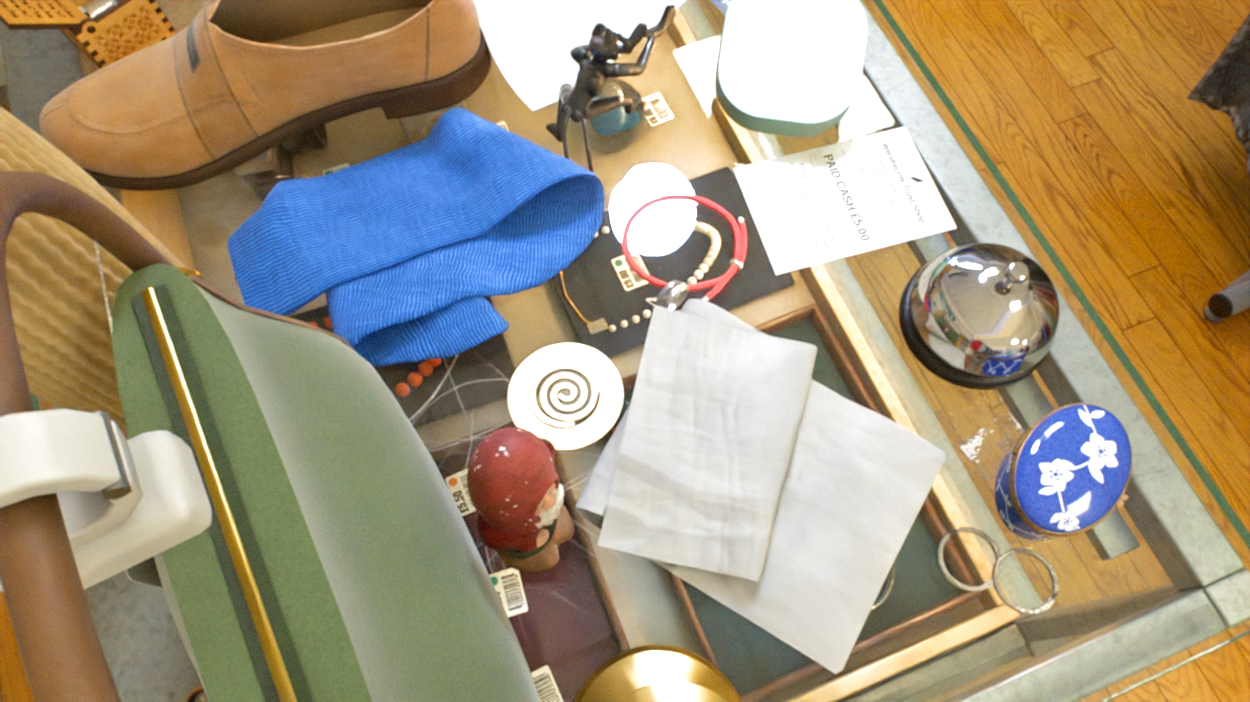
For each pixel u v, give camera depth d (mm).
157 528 175
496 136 480
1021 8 1757
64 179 312
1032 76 1687
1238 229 1546
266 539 248
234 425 262
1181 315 1478
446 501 360
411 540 309
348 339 434
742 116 492
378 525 299
